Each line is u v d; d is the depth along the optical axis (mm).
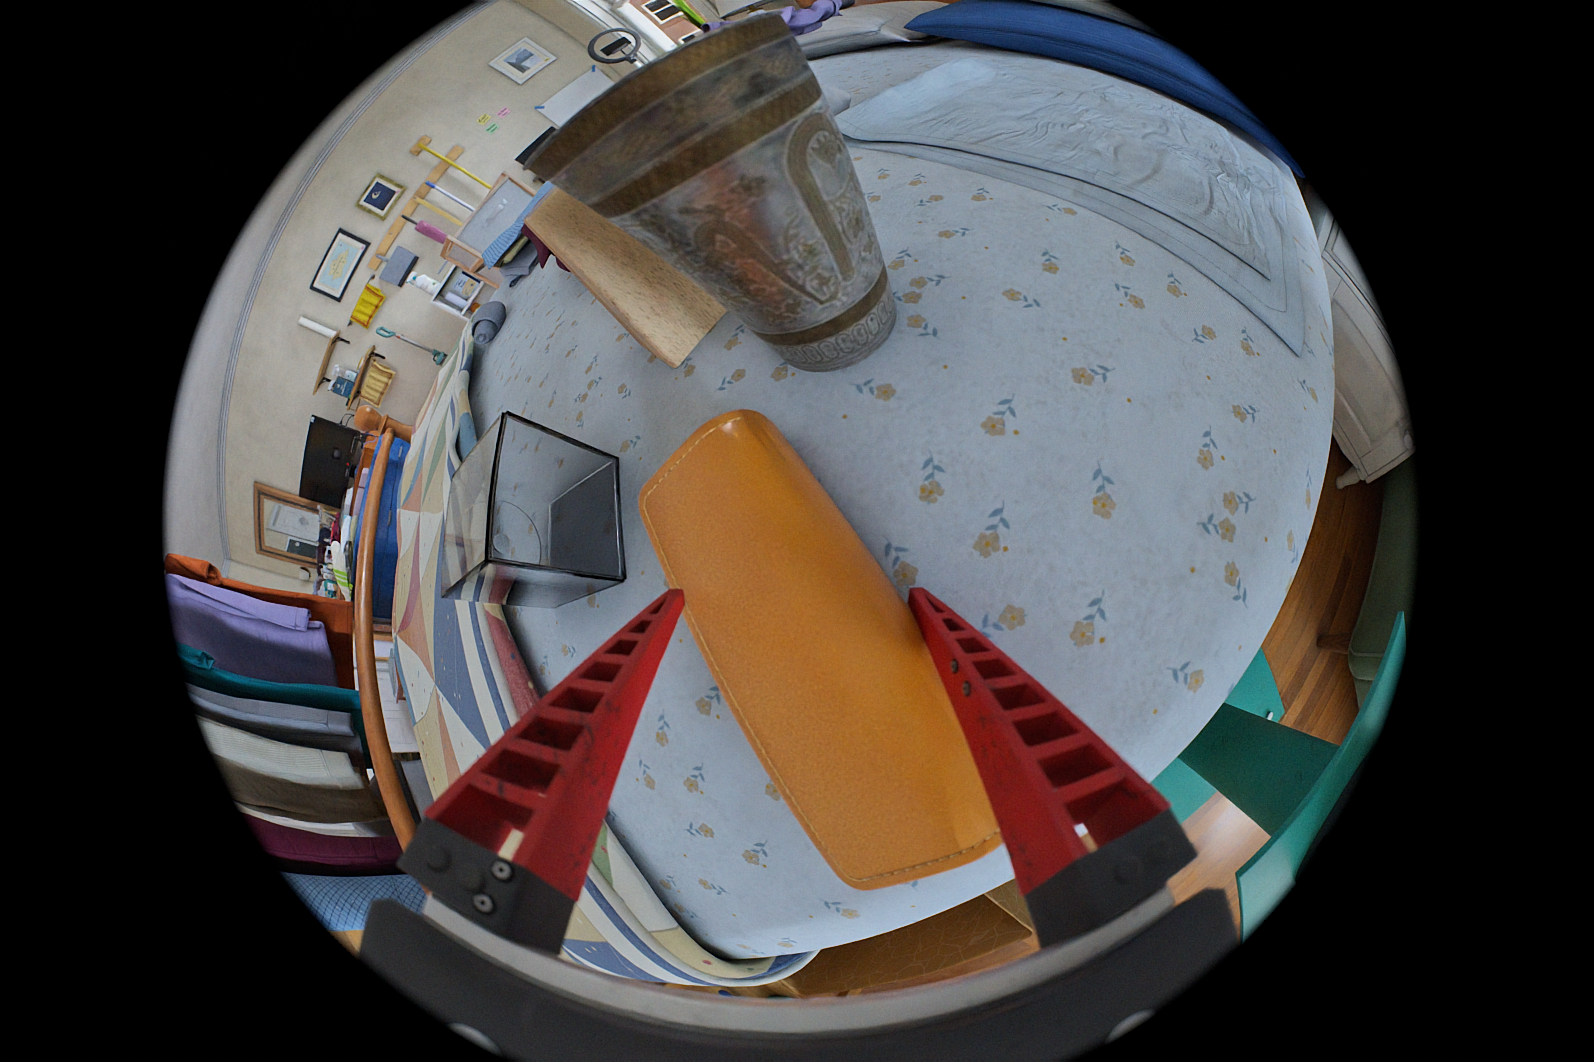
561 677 198
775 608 103
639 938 108
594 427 230
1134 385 98
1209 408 81
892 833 75
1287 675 247
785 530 108
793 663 98
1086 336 108
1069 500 104
